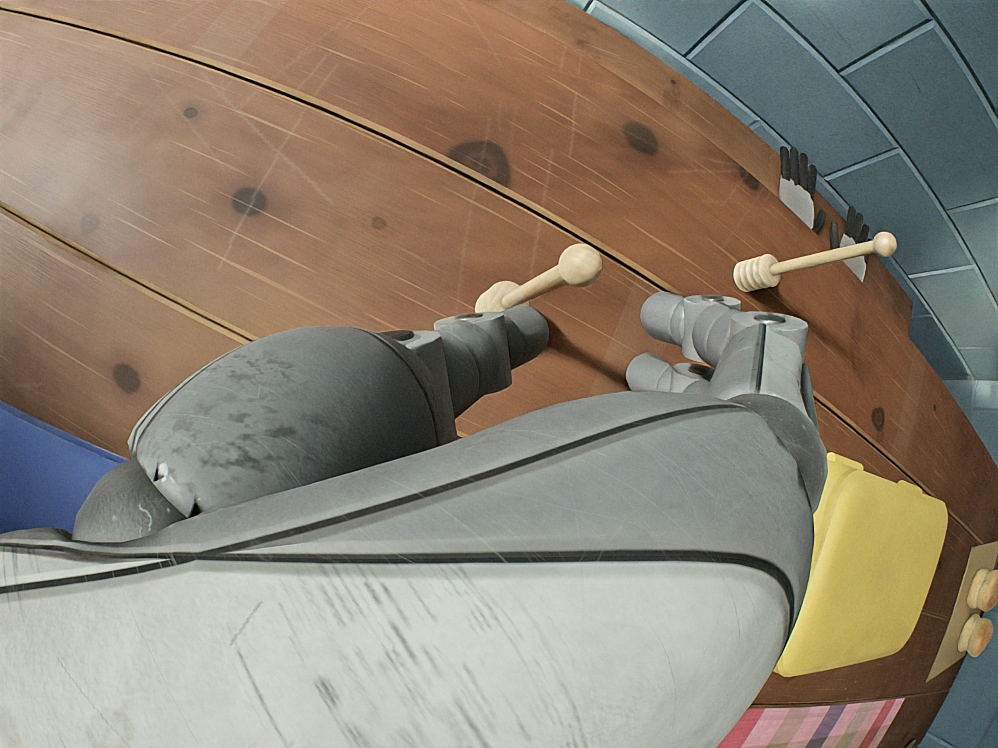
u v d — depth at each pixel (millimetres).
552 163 230
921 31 348
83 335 172
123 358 178
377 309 210
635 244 243
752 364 57
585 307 236
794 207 632
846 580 199
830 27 443
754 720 280
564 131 232
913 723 396
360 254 208
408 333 77
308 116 199
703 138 256
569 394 234
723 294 259
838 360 290
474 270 221
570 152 233
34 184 158
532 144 228
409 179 213
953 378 1055
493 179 223
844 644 204
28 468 152
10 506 148
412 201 213
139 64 172
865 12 383
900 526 214
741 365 59
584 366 236
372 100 206
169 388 185
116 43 166
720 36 575
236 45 186
